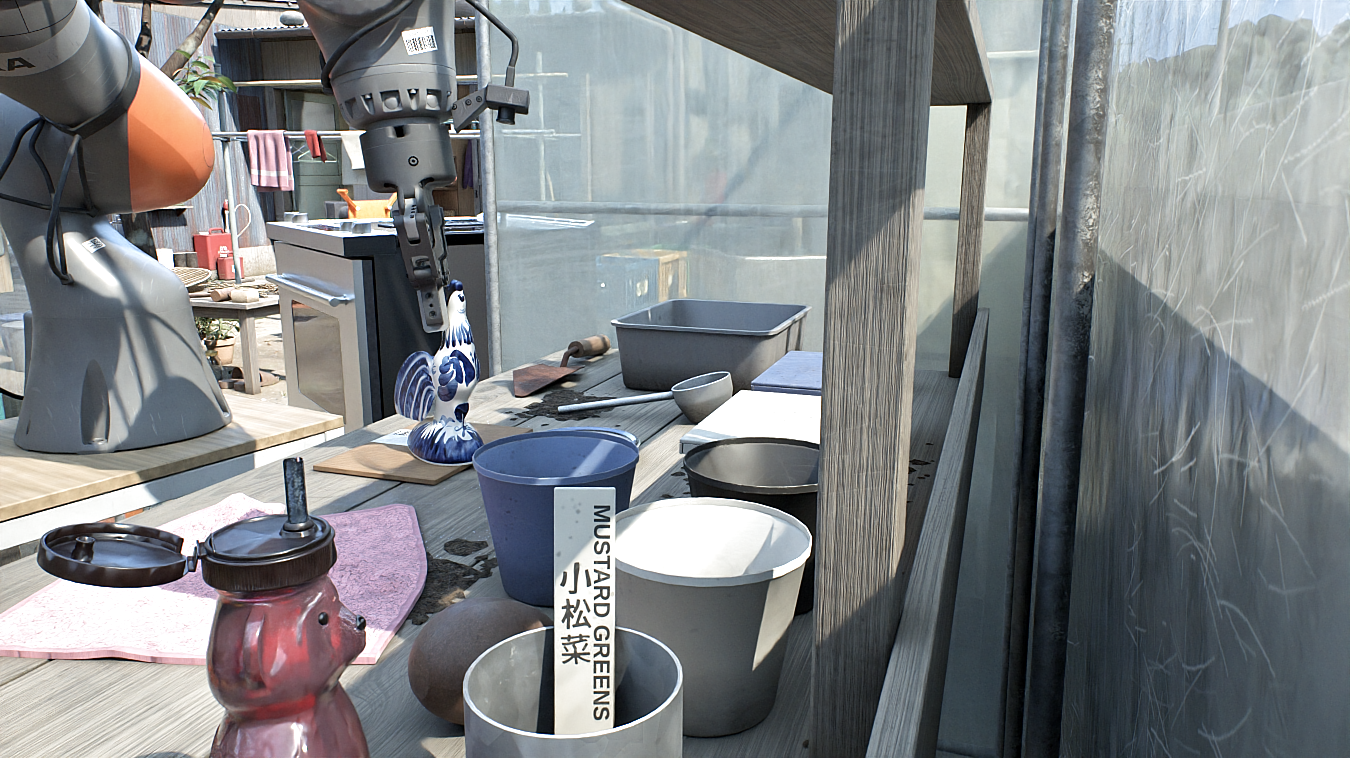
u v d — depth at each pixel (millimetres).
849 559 353
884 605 352
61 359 1126
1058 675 558
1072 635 1367
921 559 433
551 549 566
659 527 509
